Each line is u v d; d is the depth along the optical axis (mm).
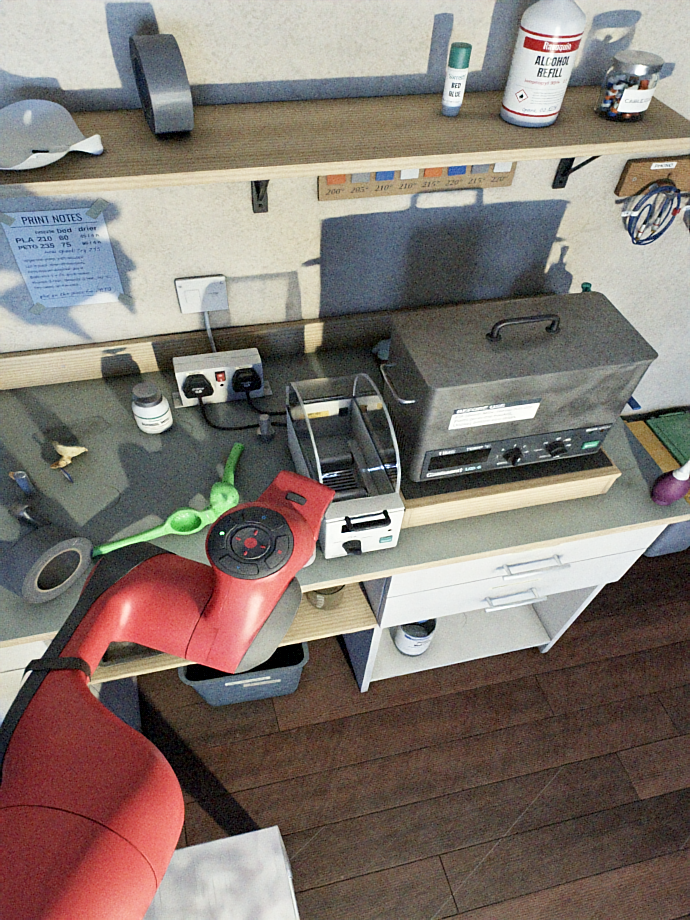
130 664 1319
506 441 1079
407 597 1288
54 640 528
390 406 1141
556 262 1444
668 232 1447
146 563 619
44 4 862
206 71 972
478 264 1397
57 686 483
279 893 939
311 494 734
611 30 1058
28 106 898
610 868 1585
